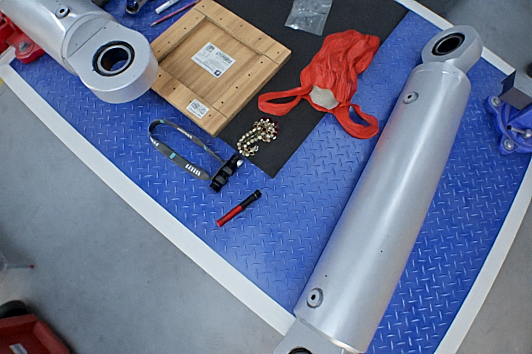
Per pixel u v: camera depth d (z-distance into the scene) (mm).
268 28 825
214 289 1474
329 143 737
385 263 511
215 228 672
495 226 690
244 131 736
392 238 522
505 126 738
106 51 574
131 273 1482
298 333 560
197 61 776
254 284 641
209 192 695
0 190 1575
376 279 502
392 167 570
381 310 506
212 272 643
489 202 706
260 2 852
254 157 717
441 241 677
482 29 2002
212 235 668
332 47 756
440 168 581
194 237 662
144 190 692
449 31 744
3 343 1063
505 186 719
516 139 725
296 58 799
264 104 755
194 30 802
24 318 1239
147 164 709
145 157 714
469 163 734
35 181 1597
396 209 536
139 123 738
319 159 725
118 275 1476
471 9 2055
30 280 1447
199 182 701
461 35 708
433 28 853
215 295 1466
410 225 536
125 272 1482
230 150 725
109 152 715
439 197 706
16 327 1169
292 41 814
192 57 779
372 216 541
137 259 1502
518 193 712
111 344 1382
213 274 642
